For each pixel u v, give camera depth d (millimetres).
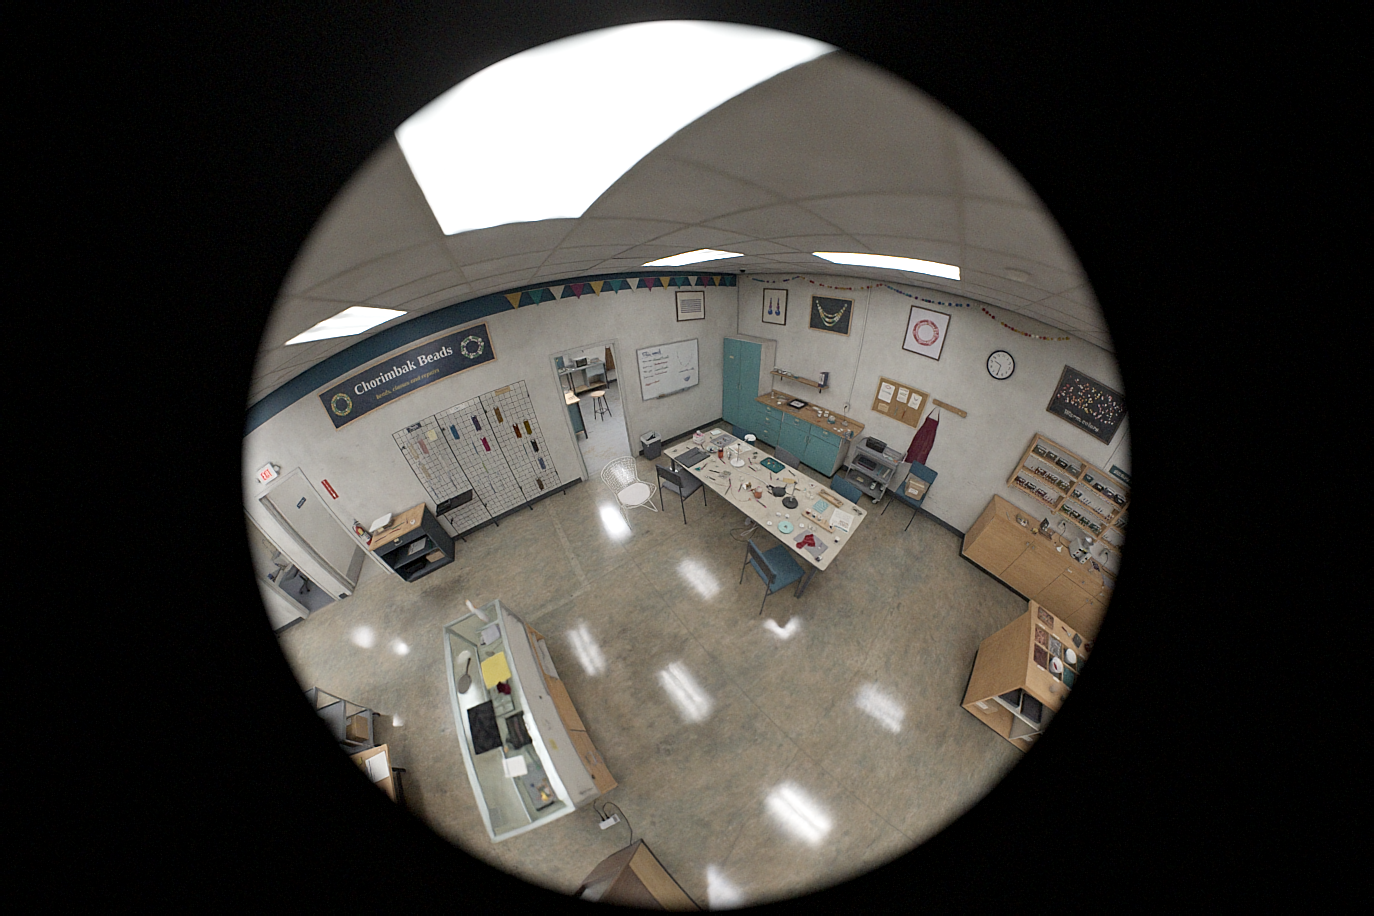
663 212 871
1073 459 1160
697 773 1241
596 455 4857
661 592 2628
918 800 676
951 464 2576
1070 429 1145
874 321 2765
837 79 121
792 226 1015
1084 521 1062
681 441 5110
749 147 370
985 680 1055
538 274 1922
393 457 2156
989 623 1637
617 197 655
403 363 1873
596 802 1015
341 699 732
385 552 2042
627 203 725
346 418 1584
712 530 3302
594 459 4750
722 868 610
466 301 2066
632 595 2602
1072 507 1217
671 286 3547
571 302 2844
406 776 697
